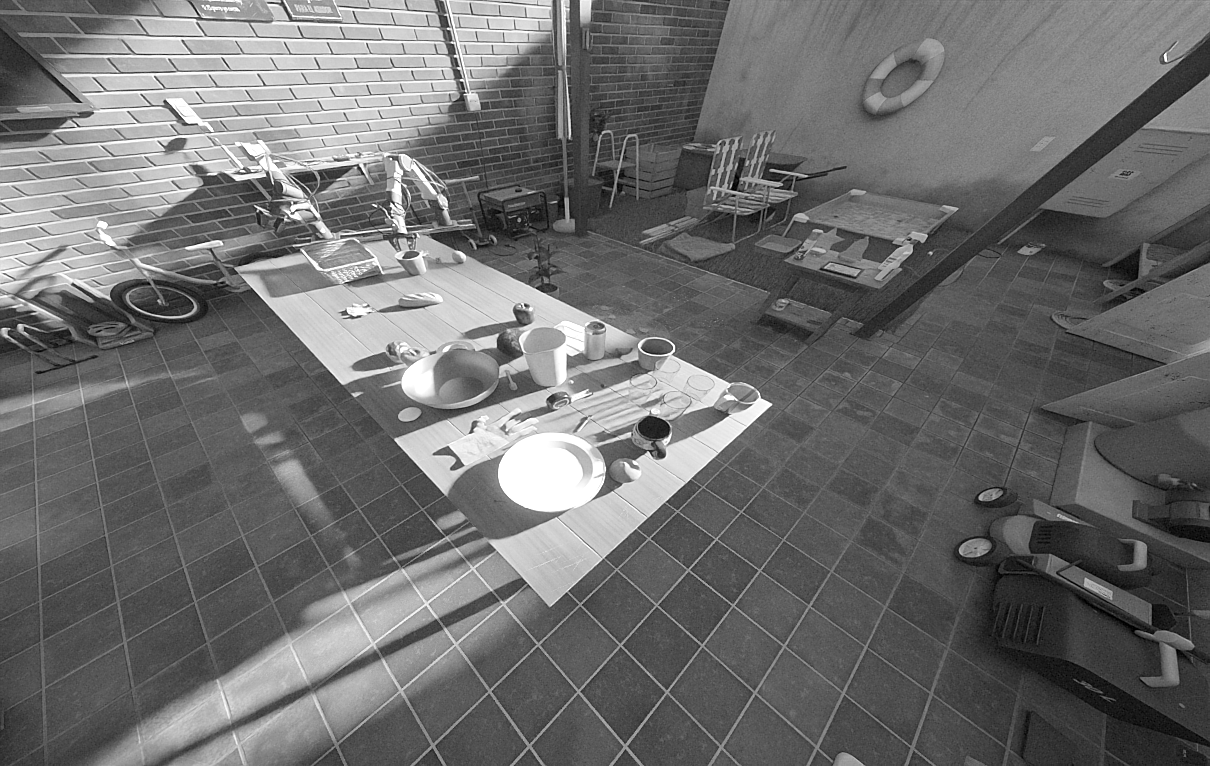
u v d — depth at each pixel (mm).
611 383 951
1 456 1534
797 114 3681
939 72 2899
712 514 1375
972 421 1735
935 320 2384
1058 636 899
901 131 3278
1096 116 2580
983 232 1542
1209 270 1774
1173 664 800
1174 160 2388
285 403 1776
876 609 1147
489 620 1114
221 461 1527
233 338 2161
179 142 1888
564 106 2548
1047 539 1176
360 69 2130
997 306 2526
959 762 902
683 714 962
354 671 1020
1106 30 2337
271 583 1184
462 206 3179
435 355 912
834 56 3219
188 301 2413
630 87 3394
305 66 1978
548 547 638
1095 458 1478
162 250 2147
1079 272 2930
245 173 1995
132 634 1079
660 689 999
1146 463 1357
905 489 1462
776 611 1140
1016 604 1042
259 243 2430
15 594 1153
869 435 1666
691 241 3179
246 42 1793
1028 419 1749
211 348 2090
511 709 965
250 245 2406
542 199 3610
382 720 947
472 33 2340
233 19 1723
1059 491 1429
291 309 1199
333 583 1186
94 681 999
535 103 2935
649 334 2233
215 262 2354
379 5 1989
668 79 3608
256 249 2442
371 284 1330
